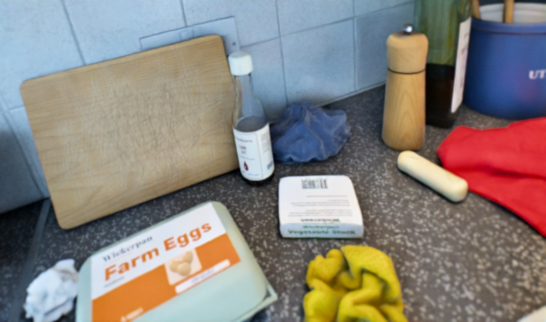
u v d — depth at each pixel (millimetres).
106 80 413
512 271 280
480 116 487
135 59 422
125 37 441
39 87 393
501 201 334
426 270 292
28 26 398
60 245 387
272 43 523
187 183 440
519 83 444
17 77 410
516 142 385
